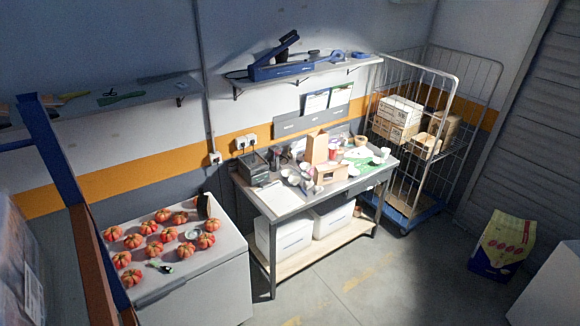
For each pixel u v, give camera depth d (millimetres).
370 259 2817
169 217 1939
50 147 714
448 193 3289
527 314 2205
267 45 2010
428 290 2583
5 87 1365
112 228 1813
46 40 1369
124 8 1477
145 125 1800
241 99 2090
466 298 2537
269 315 2357
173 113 1863
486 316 2419
